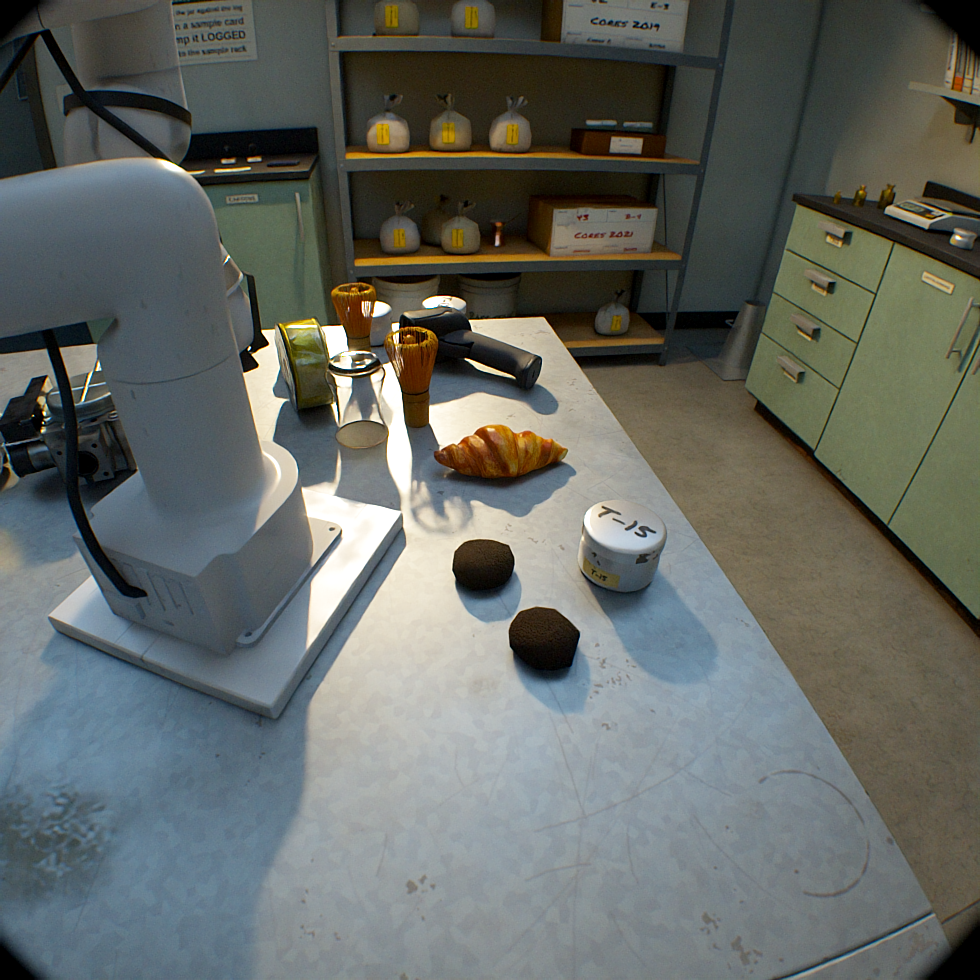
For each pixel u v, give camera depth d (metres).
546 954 0.255
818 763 0.333
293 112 2.271
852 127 2.295
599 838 0.300
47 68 1.950
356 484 0.549
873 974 0.236
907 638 1.475
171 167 0.276
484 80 2.323
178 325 0.294
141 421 0.319
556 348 0.819
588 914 0.270
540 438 0.573
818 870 0.282
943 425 1.465
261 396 0.685
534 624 0.391
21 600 0.418
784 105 2.555
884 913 0.260
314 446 0.601
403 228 2.343
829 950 0.249
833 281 1.806
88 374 0.563
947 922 0.897
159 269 0.275
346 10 2.077
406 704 0.364
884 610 1.558
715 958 0.251
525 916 0.269
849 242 1.724
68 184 0.249
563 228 2.382
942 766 1.173
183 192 0.275
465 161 2.107
